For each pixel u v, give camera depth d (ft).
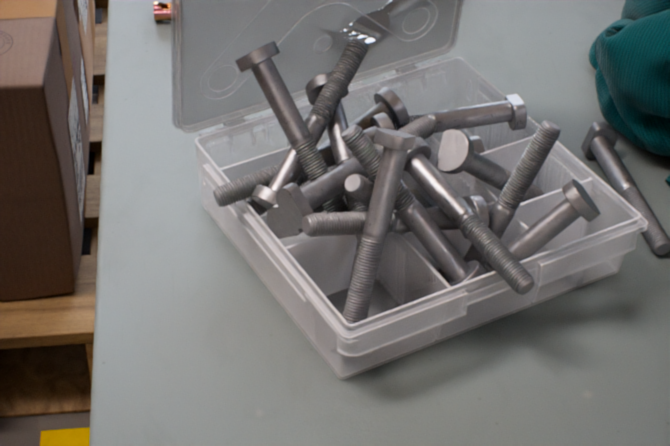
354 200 2.493
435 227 2.436
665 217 2.763
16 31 5.611
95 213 6.366
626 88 2.790
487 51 3.200
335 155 2.549
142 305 2.588
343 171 2.466
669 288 2.612
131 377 2.454
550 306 2.578
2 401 6.050
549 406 2.396
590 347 2.500
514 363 2.472
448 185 2.484
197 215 2.778
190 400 2.412
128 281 2.637
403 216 2.426
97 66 7.238
